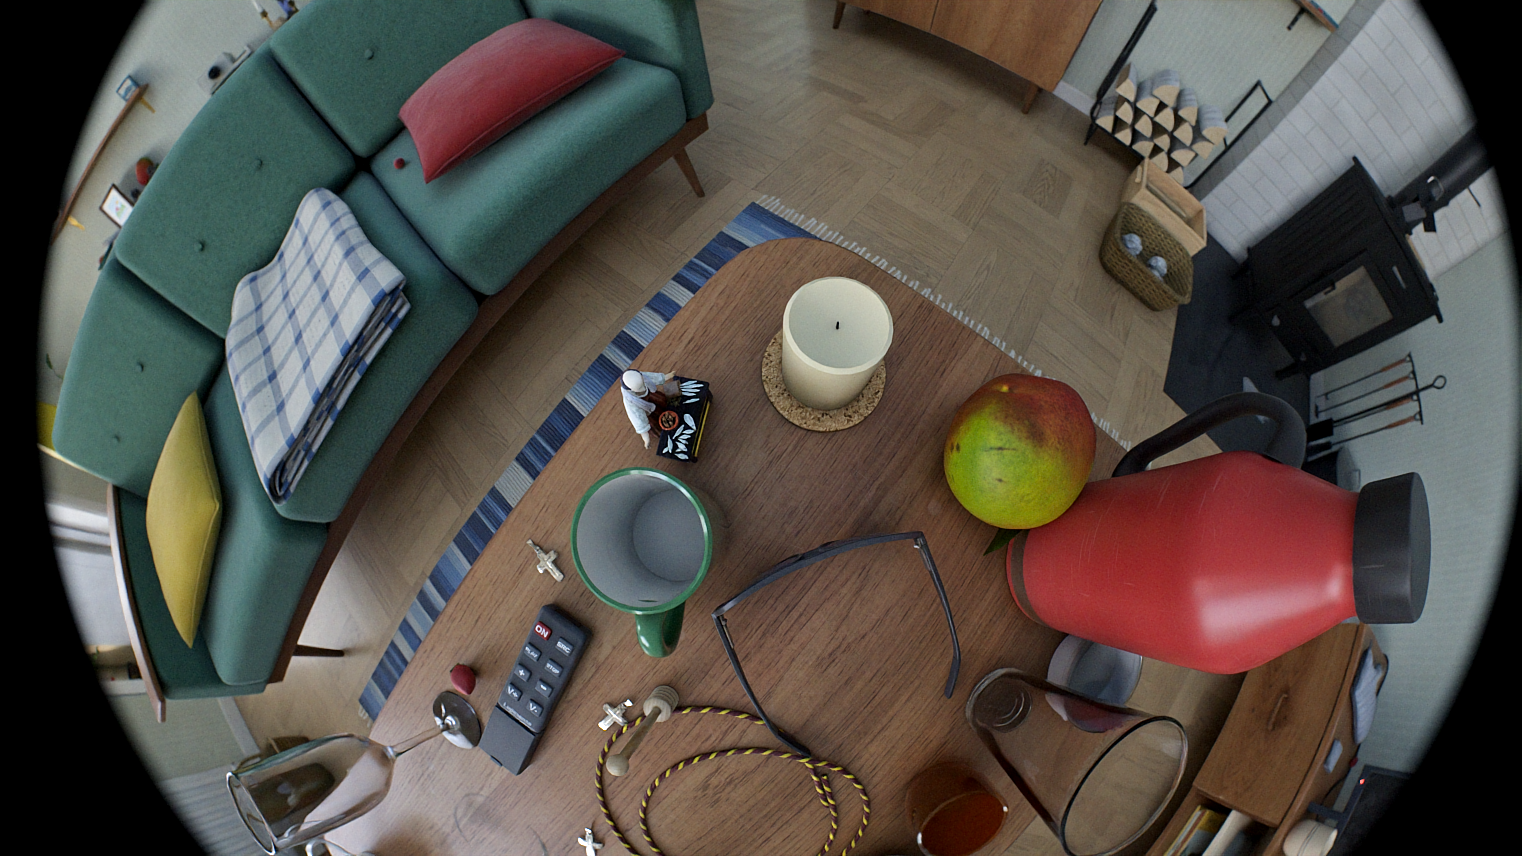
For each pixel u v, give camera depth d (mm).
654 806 215
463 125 462
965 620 270
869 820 213
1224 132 738
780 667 260
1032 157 1132
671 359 335
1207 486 128
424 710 223
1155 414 846
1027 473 195
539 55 485
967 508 235
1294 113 512
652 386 245
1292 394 869
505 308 673
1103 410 849
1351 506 61
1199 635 105
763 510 298
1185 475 148
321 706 519
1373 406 484
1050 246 1004
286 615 368
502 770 213
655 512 289
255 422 316
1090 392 864
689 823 210
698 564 277
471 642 252
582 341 889
